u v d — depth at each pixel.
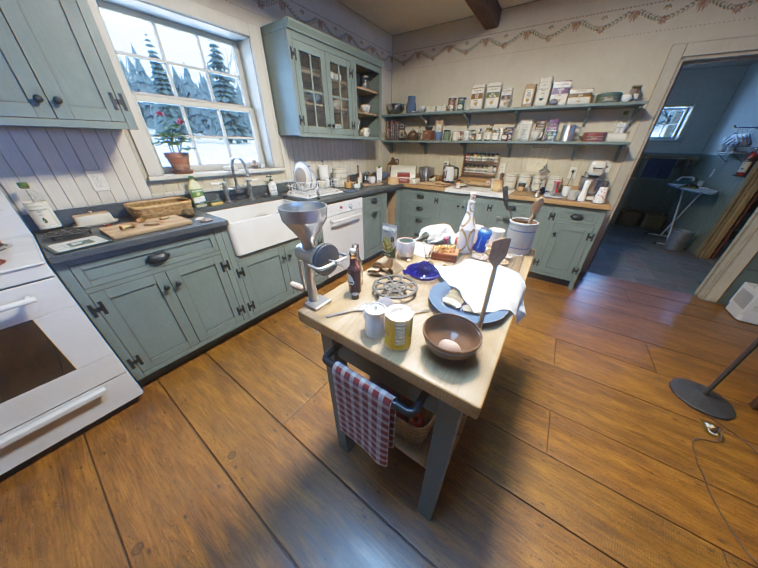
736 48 1.794
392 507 1.005
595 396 1.474
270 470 1.113
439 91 3.054
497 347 0.652
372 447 0.756
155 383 1.507
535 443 1.233
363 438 0.780
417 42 2.972
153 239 1.263
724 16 1.779
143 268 1.289
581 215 2.286
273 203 2.236
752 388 1.528
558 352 1.792
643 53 2.062
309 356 1.726
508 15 2.433
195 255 1.474
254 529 0.938
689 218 3.994
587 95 2.256
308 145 2.541
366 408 0.686
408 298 0.857
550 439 1.251
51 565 0.837
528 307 2.300
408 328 0.608
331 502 1.016
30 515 0.951
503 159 2.962
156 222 1.392
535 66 2.474
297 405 1.398
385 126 3.489
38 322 0.995
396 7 2.455
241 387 1.497
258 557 0.873
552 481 1.090
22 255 1.023
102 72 1.156
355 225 2.634
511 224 1.200
